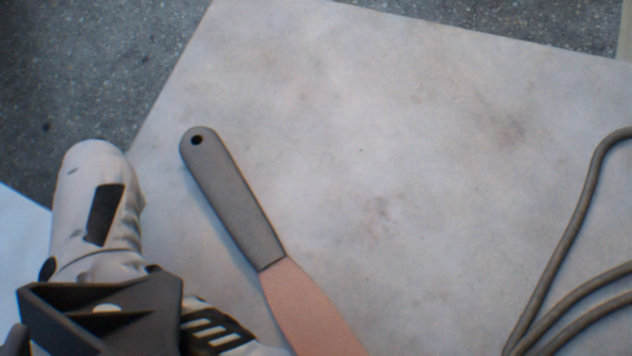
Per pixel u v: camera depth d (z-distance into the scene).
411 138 0.472
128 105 1.405
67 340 0.217
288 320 0.383
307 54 0.516
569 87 0.498
